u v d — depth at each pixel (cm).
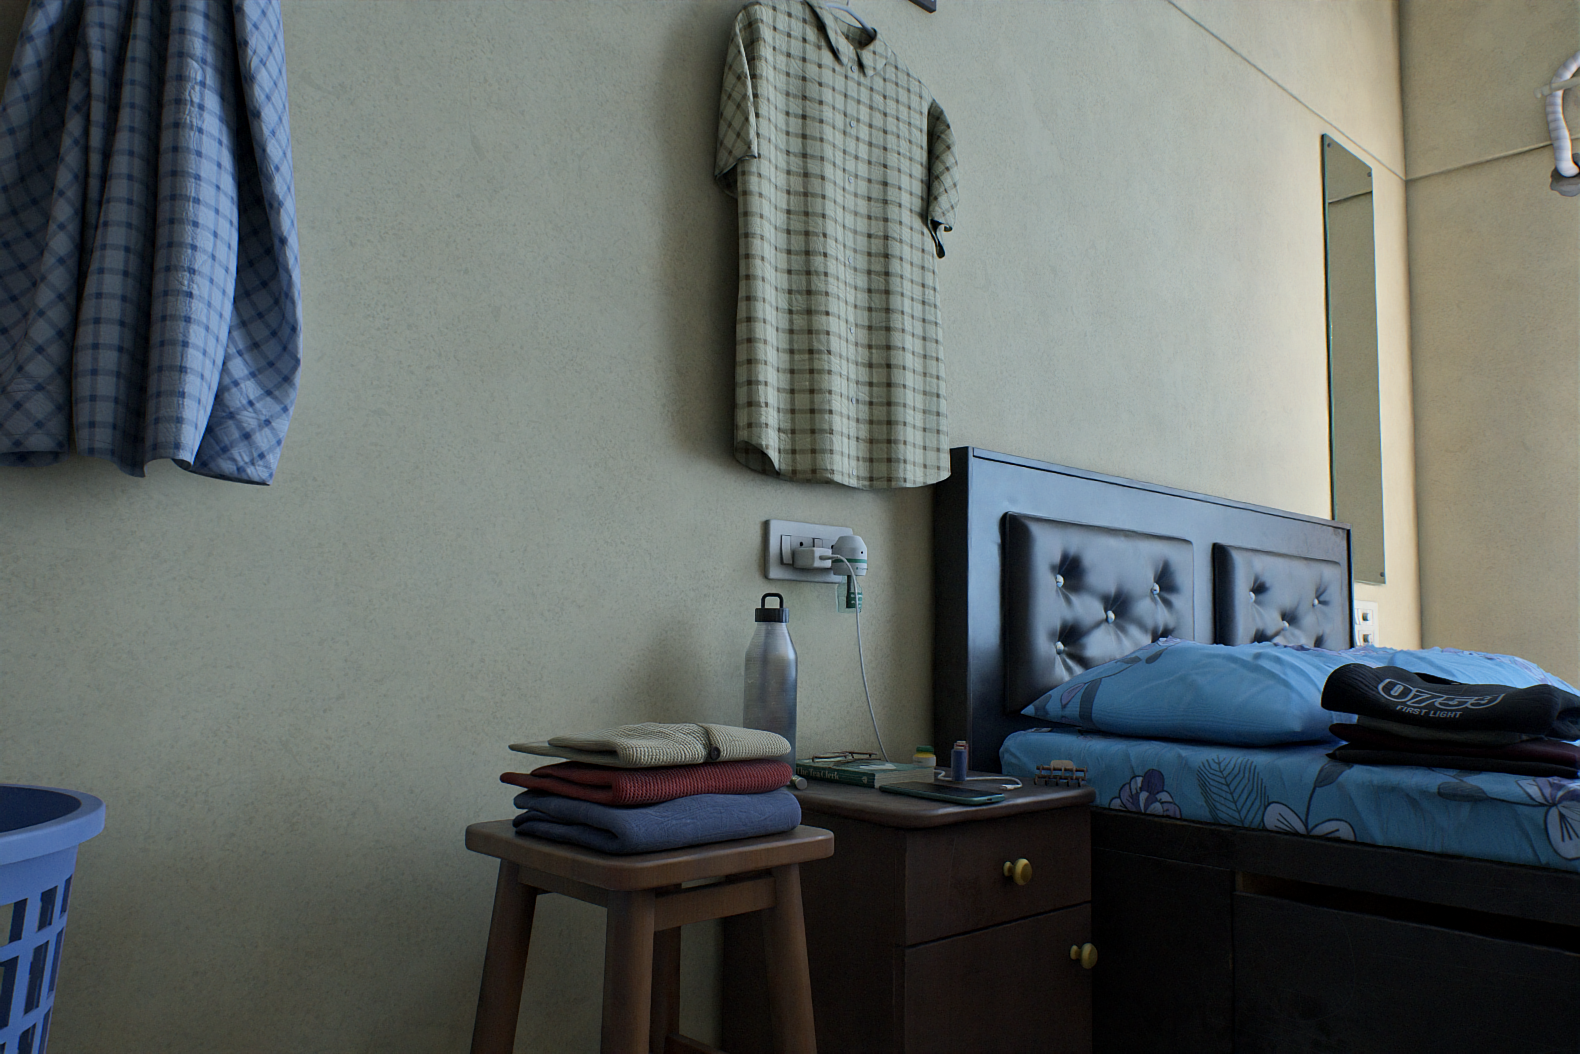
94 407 101.4
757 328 162.2
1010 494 199.9
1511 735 142.2
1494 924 193.8
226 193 110.3
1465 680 218.1
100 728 110.7
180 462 111.0
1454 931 133.2
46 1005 77.1
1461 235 351.9
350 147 131.0
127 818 111.8
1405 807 139.1
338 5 131.0
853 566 173.6
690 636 160.0
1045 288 224.4
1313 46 319.5
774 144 169.5
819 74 176.2
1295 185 307.6
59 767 108.2
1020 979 148.2
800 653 174.1
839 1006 140.7
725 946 157.0
